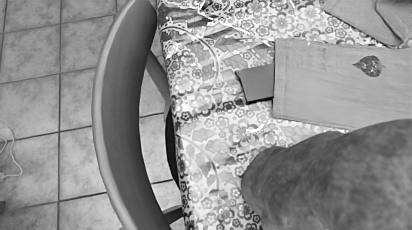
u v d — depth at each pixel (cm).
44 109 121.0
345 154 13.8
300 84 39.2
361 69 40.6
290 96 38.7
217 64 41.9
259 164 32.1
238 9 45.6
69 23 137.3
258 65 41.7
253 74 40.2
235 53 42.6
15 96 123.6
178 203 105.5
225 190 35.3
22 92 124.2
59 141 115.9
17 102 122.5
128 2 42.4
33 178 110.3
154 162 111.4
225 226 33.5
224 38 43.6
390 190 11.6
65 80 125.8
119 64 42.3
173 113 39.8
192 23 44.5
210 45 43.2
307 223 18.4
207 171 36.0
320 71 40.3
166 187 107.7
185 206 35.3
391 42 41.9
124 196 32.8
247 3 45.9
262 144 37.3
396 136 12.9
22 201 107.3
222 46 43.1
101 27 135.8
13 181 110.1
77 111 120.2
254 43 43.1
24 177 110.6
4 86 125.6
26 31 136.2
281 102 38.6
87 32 135.0
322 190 13.9
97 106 35.7
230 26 41.3
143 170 44.3
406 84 39.1
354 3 45.0
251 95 39.1
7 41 134.4
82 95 122.9
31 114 120.3
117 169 34.9
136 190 37.3
